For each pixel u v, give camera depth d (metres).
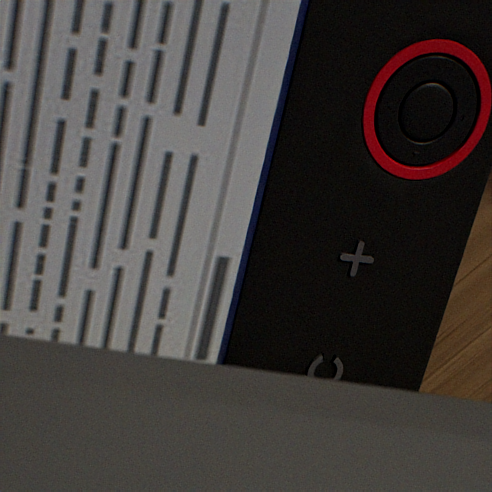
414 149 0.178
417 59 0.171
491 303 0.209
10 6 0.150
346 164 0.176
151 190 0.169
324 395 0.052
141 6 0.155
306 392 0.052
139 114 0.163
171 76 0.162
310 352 0.191
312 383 0.054
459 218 0.187
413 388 0.202
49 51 0.154
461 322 0.209
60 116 0.159
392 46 0.169
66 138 0.161
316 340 0.190
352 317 0.190
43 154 0.161
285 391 0.052
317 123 0.171
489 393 0.219
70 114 0.160
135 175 0.167
